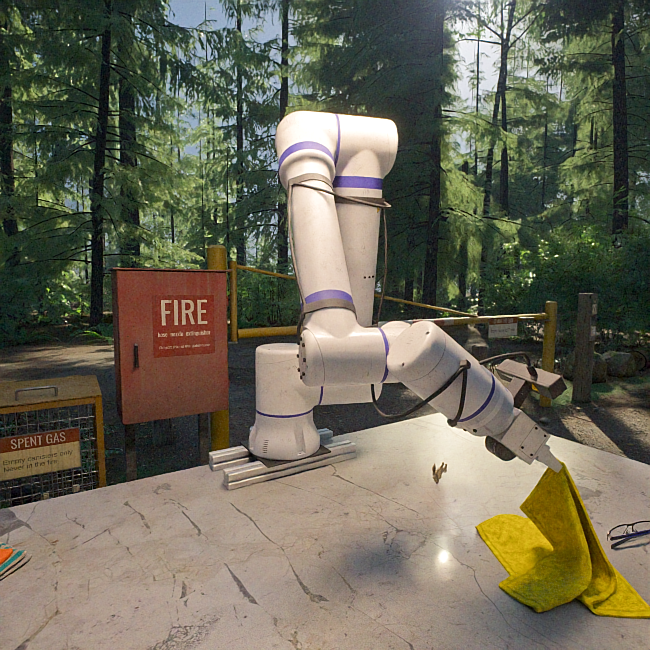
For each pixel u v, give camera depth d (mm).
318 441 1143
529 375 670
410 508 931
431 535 829
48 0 9067
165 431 3324
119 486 1019
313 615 623
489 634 589
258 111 25100
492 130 12005
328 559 754
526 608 637
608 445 3365
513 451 659
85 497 963
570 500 707
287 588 680
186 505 935
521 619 615
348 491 1007
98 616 615
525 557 745
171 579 697
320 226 807
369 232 1032
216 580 697
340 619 616
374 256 1066
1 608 624
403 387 5285
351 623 609
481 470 1125
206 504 941
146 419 2000
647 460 3075
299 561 748
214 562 743
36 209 14268
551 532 750
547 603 628
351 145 962
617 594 658
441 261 14403
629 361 5918
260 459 1078
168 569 722
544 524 756
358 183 992
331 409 4331
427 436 1380
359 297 1068
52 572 708
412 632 593
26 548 771
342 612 630
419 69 11483
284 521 876
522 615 623
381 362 694
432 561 749
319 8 16121
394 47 11128
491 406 616
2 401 1665
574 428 3785
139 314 1944
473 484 1045
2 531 823
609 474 1099
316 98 30474
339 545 796
